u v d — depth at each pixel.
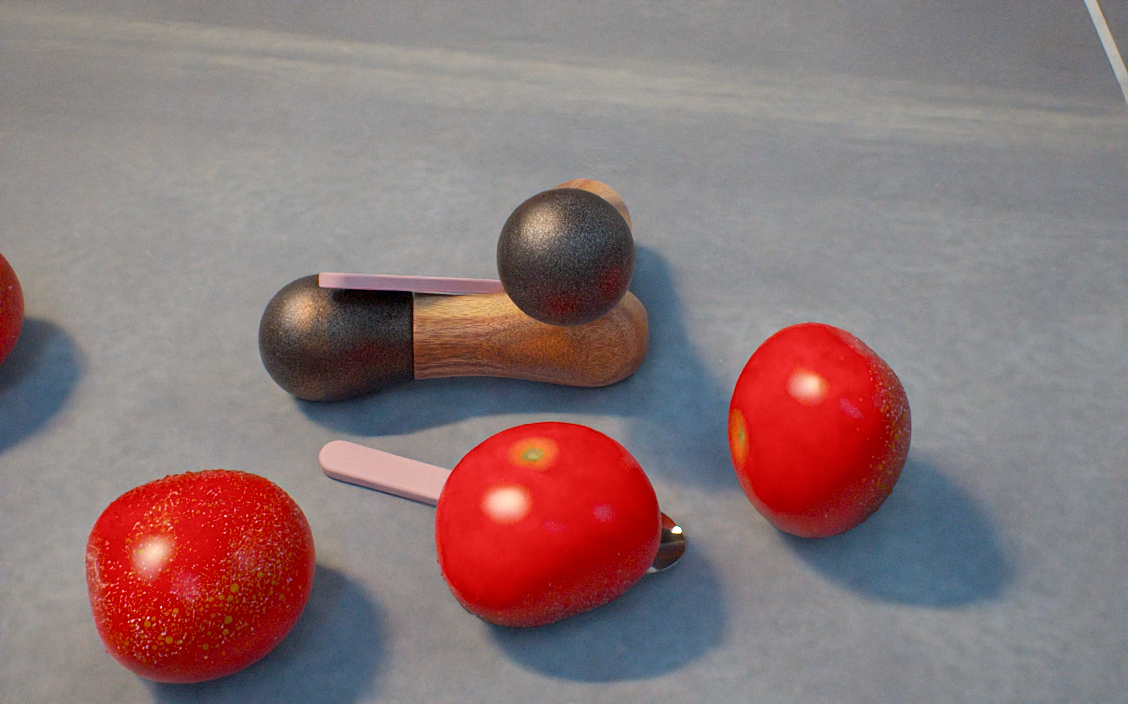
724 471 0.591
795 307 0.660
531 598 0.504
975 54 0.805
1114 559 0.559
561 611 0.514
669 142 0.748
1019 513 0.575
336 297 0.591
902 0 0.845
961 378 0.628
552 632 0.536
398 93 0.780
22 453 0.598
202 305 0.661
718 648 0.531
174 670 0.487
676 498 0.581
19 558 0.560
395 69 0.796
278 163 0.736
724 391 0.623
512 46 0.812
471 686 0.519
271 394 0.622
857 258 0.684
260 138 0.751
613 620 0.539
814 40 0.816
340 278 0.578
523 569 0.501
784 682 0.520
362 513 0.576
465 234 0.697
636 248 0.689
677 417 0.612
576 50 0.809
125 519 0.502
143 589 0.484
